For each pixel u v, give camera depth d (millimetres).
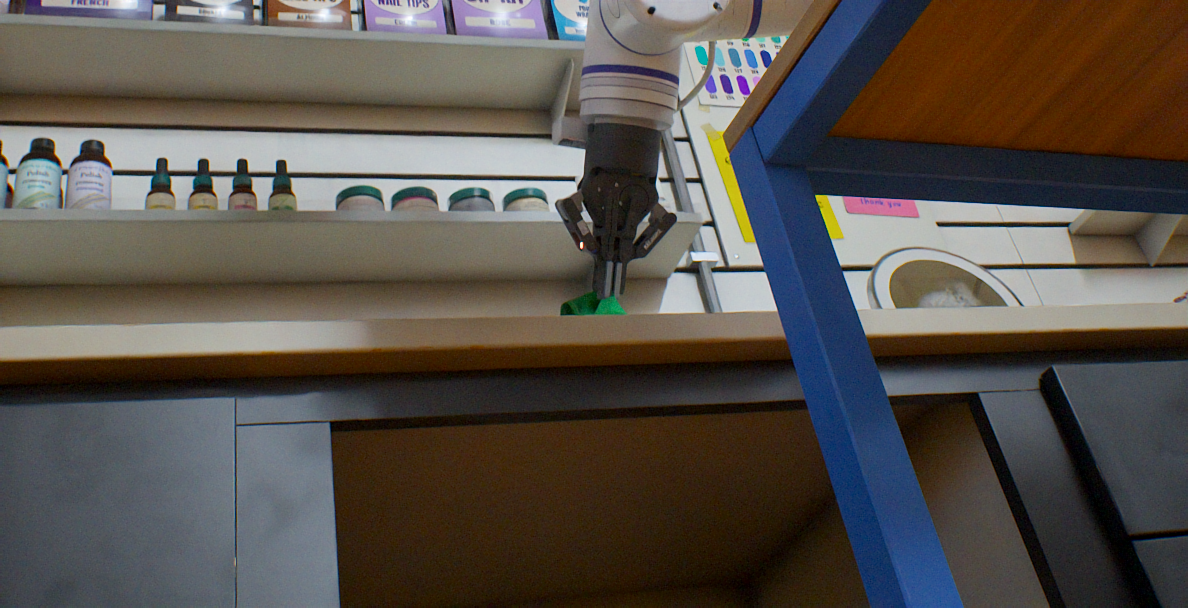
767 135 707
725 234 1733
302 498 784
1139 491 923
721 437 1050
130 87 1624
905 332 951
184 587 713
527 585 1282
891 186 751
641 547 1246
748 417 1025
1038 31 700
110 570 709
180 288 1480
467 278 1579
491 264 1562
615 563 1272
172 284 1481
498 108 1793
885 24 625
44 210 1345
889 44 639
